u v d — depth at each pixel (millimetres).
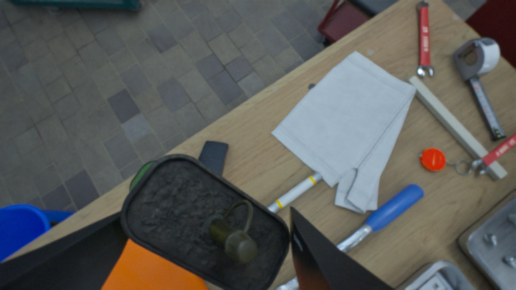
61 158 1289
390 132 442
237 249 73
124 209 88
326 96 476
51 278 81
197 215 100
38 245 426
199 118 1324
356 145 443
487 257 405
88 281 96
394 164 445
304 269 91
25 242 1107
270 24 1449
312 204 432
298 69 493
